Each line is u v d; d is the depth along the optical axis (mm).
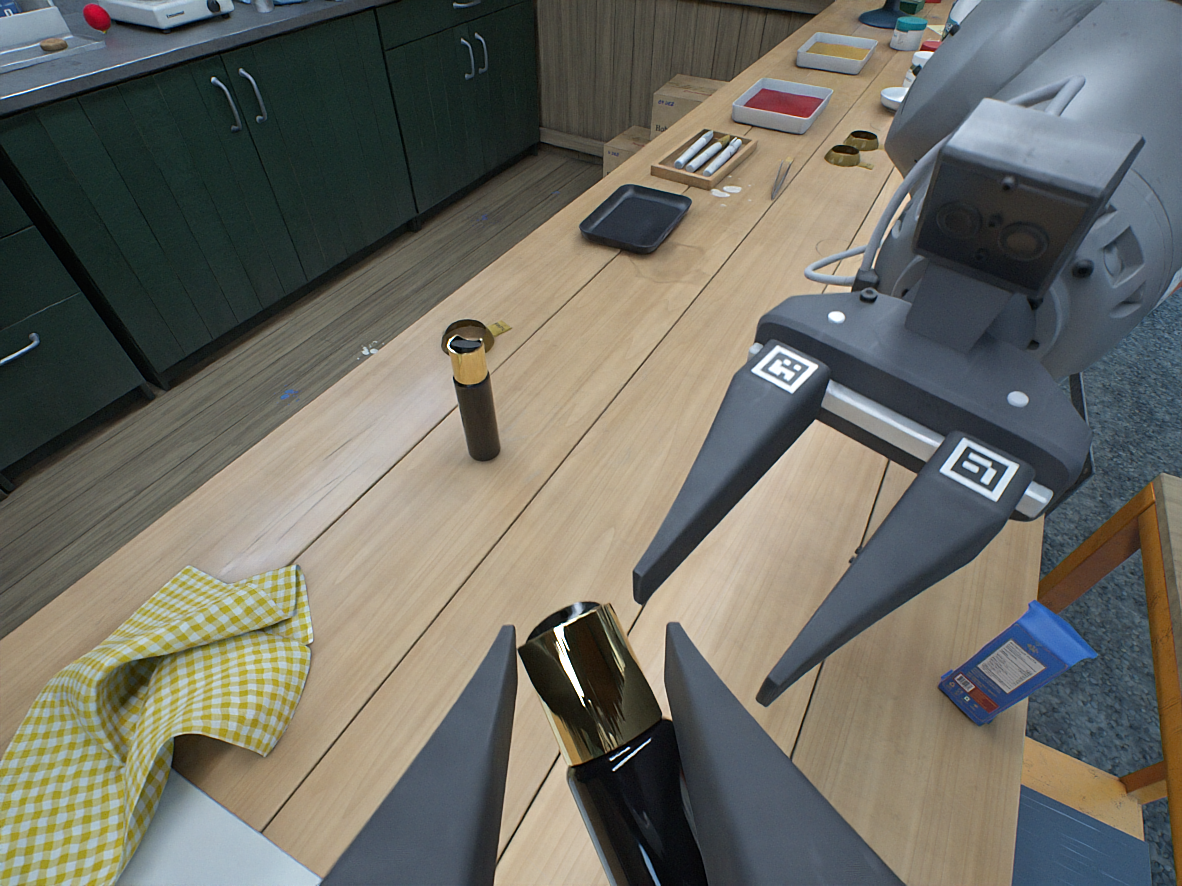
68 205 1526
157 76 1586
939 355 203
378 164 2316
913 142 288
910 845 368
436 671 438
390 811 103
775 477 564
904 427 205
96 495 1669
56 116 1440
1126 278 210
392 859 94
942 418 199
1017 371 196
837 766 398
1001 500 174
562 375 660
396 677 435
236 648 428
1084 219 155
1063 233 161
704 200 941
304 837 369
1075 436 181
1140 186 212
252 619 434
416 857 94
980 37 255
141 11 1652
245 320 2079
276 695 404
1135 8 239
